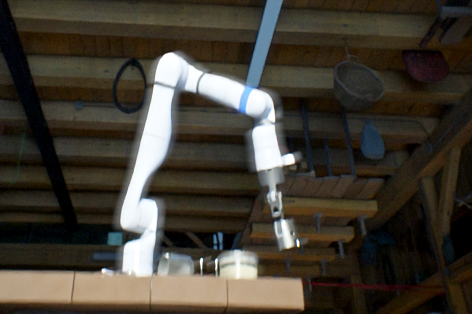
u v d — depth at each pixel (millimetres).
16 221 8965
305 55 5615
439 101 5835
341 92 4583
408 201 7323
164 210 8545
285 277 9915
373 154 6133
